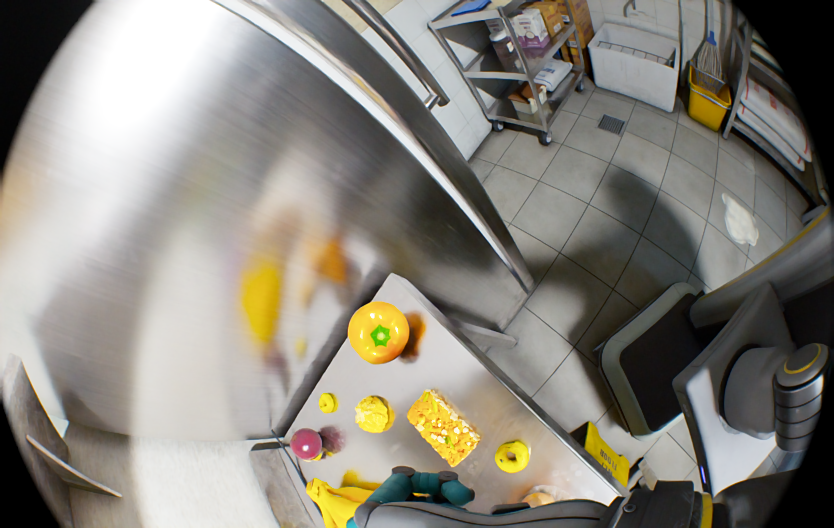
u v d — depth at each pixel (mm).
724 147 379
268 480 363
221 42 91
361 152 251
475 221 478
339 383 374
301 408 459
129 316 151
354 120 222
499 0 492
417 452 264
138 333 166
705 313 326
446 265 481
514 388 236
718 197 458
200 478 264
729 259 420
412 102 244
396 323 292
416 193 335
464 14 542
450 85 1008
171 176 134
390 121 257
